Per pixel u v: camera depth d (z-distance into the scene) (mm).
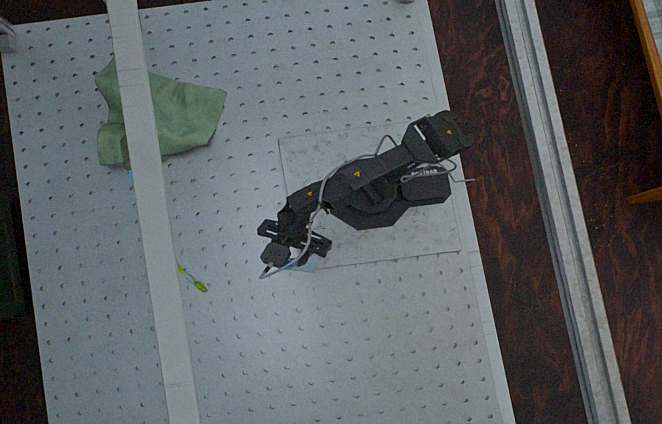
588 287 876
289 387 1671
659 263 2470
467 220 1721
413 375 1673
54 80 1768
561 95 2547
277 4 1789
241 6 1789
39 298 1701
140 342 1686
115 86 1679
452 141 1310
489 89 2552
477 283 1701
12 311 2301
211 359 1680
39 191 1733
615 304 2453
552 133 903
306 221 1335
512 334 2443
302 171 1724
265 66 1769
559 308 2453
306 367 1677
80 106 1759
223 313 1694
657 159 2516
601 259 2473
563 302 904
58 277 1707
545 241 2482
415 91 1758
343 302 1695
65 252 1714
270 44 1776
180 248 1714
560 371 2427
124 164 1722
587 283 877
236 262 1709
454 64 2564
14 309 2318
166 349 853
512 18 919
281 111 1754
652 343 2436
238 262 1708
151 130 887
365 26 1780
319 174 1723
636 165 2514
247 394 1670
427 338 1683
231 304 1696
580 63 2562
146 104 891
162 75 1768
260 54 1773
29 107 1760
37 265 1711
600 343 868
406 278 1701
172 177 1735
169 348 854
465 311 1690
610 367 863
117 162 1694
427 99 1756
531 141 924
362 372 1674
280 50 1774
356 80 1763
